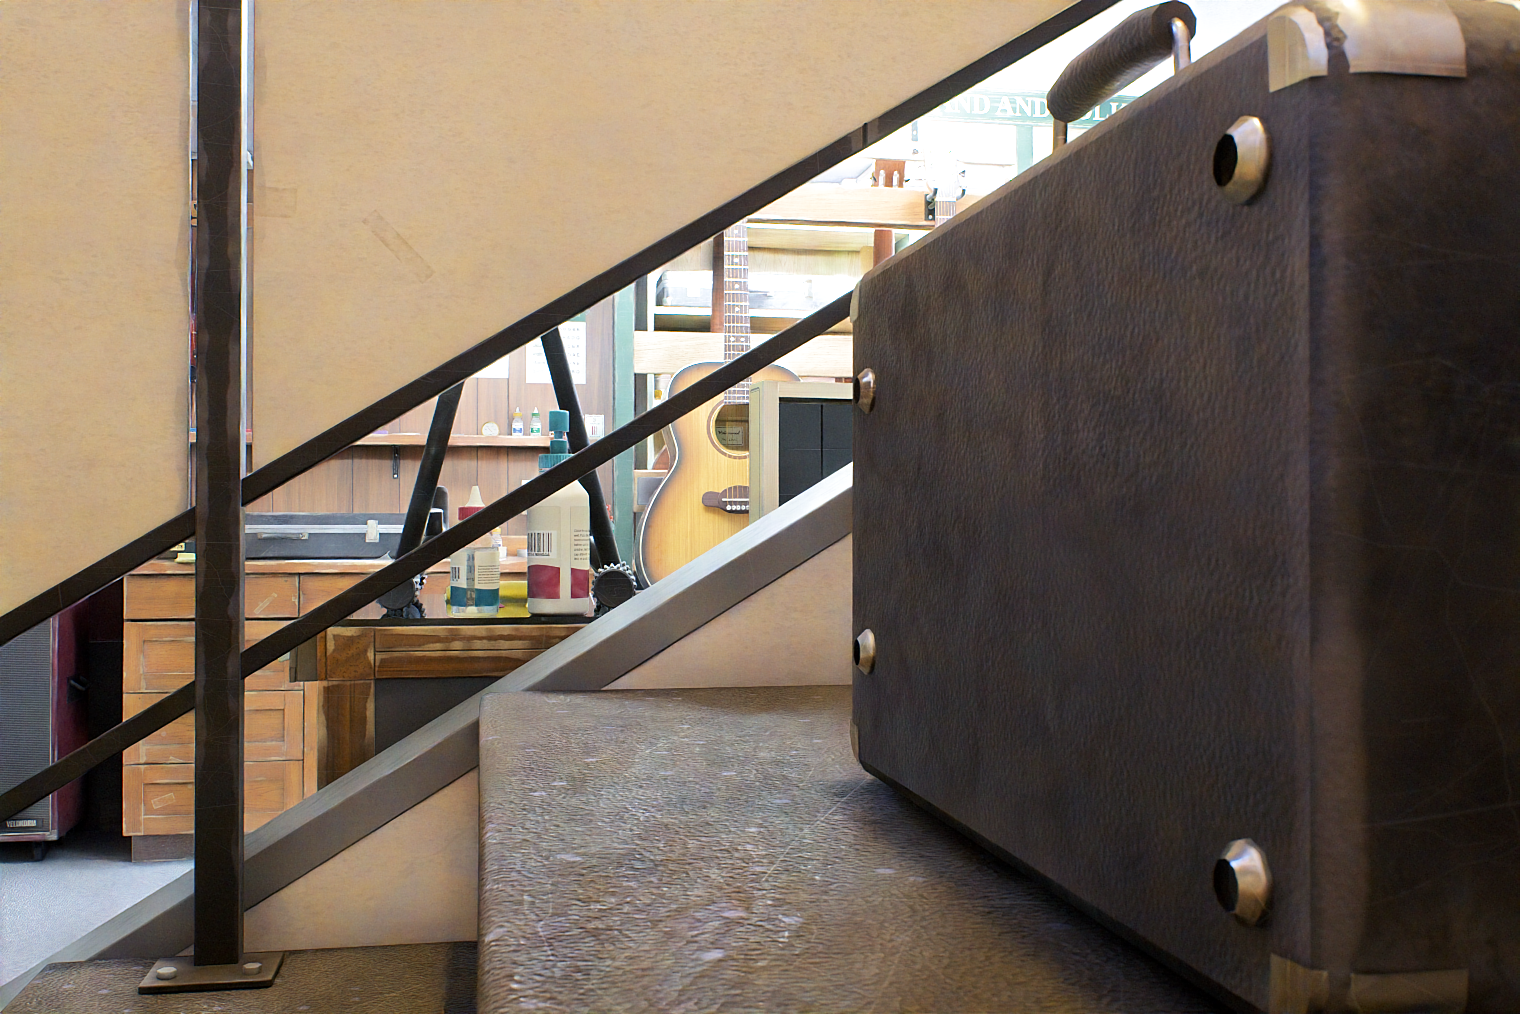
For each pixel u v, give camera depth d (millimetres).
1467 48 306
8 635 951
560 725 879
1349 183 301
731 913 458
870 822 597
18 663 4271
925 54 1077
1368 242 300
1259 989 325
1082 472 422
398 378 1003
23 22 959
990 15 1087
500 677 1227
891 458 618
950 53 1081
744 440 3168
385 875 1046
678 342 3205
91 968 981
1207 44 3655
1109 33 490
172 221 976
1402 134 302
